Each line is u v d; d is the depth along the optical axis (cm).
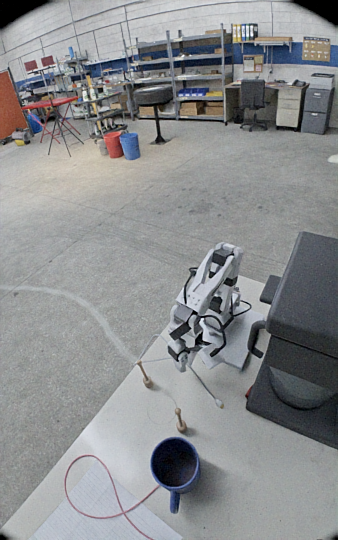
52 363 173.1
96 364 169.0
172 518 41.8
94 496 45.4
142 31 537.3
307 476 43.5
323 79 388.0
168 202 312.1
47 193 381.7
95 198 345.4
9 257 272.1
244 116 549.5
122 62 617.6
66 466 49.7
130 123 637.1
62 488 46.8
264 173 339.1
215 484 45.0
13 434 140.7
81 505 44.4
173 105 624.9
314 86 403.1
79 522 42.2
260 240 239.5
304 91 422.3
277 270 209.5
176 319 48.4
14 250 280.6
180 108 578.6
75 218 312.9
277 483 43.6
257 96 427.9
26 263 259.7
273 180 322.0
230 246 51.2
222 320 57.6
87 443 52.8
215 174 353.0
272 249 228.5
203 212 286.2
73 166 453.5
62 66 720.5
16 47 753.3
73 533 40.8
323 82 391.0
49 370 169.5
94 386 158.2
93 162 453.2
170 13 479.6
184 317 45.9
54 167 466.5
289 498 41.5
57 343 184.6
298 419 48.1
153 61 530.5
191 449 44.0
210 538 38.9
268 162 363.9
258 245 234.7
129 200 328.4
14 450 134.1
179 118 612.2
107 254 252.8
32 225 315.9
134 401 58.4
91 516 42.7
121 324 189.9
